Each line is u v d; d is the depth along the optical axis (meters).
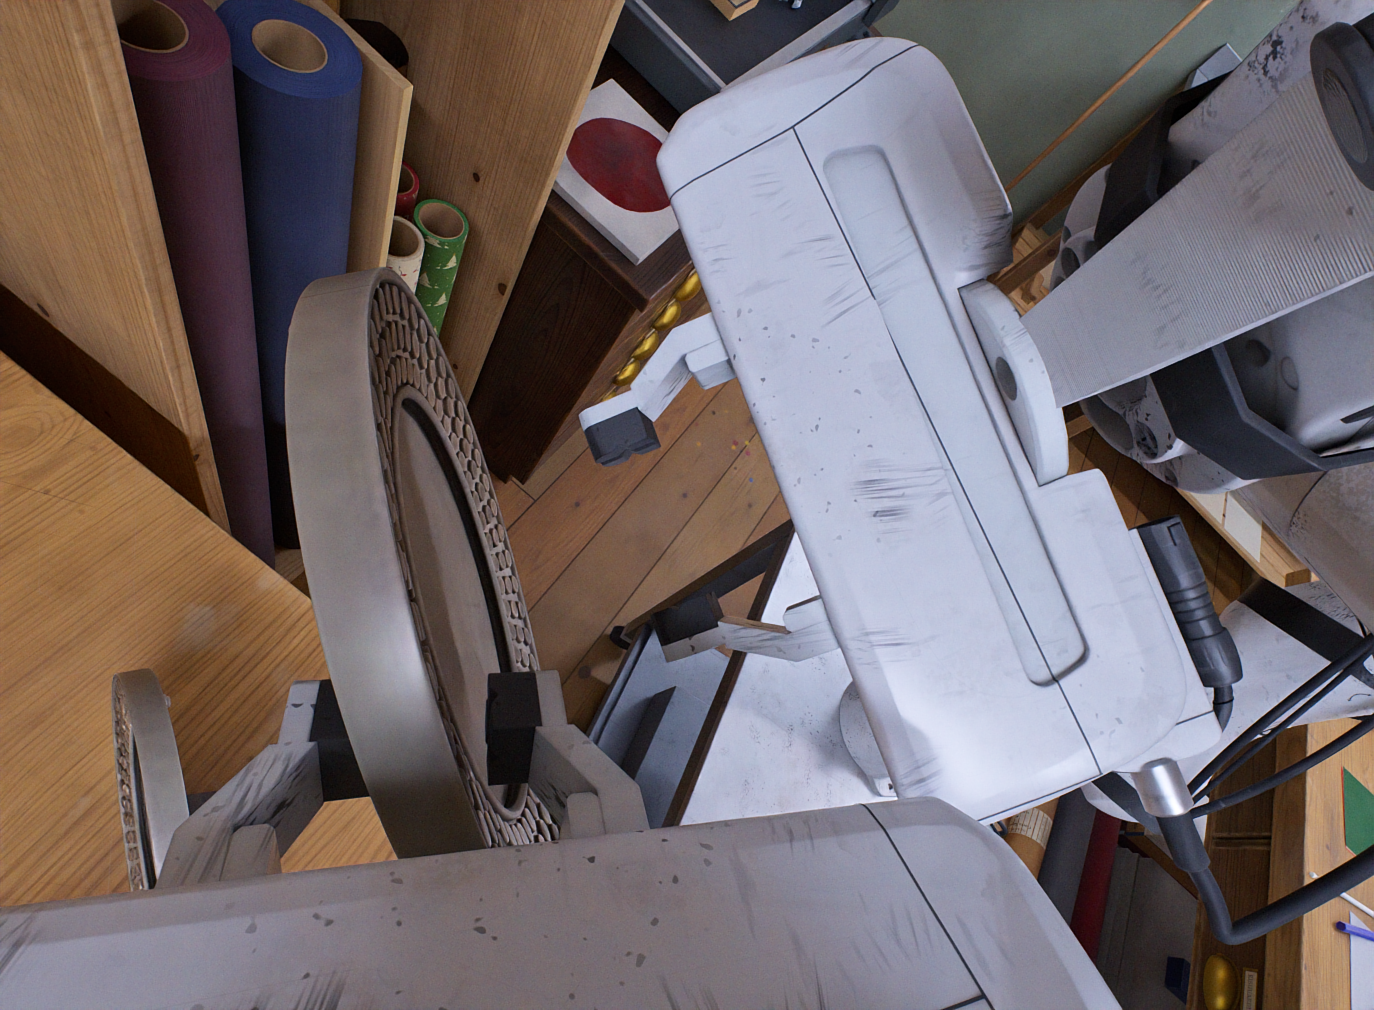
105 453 0.545
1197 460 0.182
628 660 1.432
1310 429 0.140
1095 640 0.169
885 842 0.123
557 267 1.082
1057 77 2.578
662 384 0.199
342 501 0.125
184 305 0.598
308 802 0.131
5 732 0.465
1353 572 0.214
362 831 0.535
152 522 0.544
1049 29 2.499
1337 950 1.052
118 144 0.394
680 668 1.465
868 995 0.101
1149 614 0.167
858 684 0.180
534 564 1.636
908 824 0.128
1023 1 2.483
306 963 0.090
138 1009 0.083
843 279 0.181
